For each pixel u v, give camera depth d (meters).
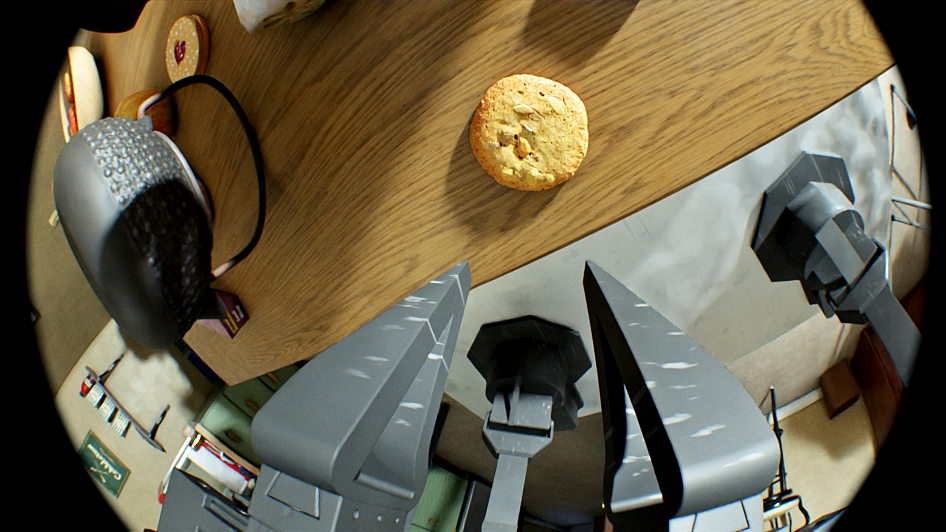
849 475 0.564
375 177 0.222
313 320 0.340
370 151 0.211
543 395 0.470
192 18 0.154
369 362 0.061
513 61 0.163
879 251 0.160
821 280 0.237
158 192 0.099
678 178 0.176
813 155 0.249
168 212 0.104
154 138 0.104
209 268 0.147
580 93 0.165
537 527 3.581
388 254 0.258
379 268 0.269
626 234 0.387
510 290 0.474
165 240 0.102
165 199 0.103
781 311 0.386
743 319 0.413
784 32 0.103
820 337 1.022
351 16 0.161
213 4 0.157
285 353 0.415
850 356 1.025
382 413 0.055
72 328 0.660
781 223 0.309
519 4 0.144
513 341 0.518
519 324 0.496
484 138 0.185
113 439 0.807
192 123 0.227
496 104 0.172
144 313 0.094
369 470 0.074
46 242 0.331
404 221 0.237
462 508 2.286
